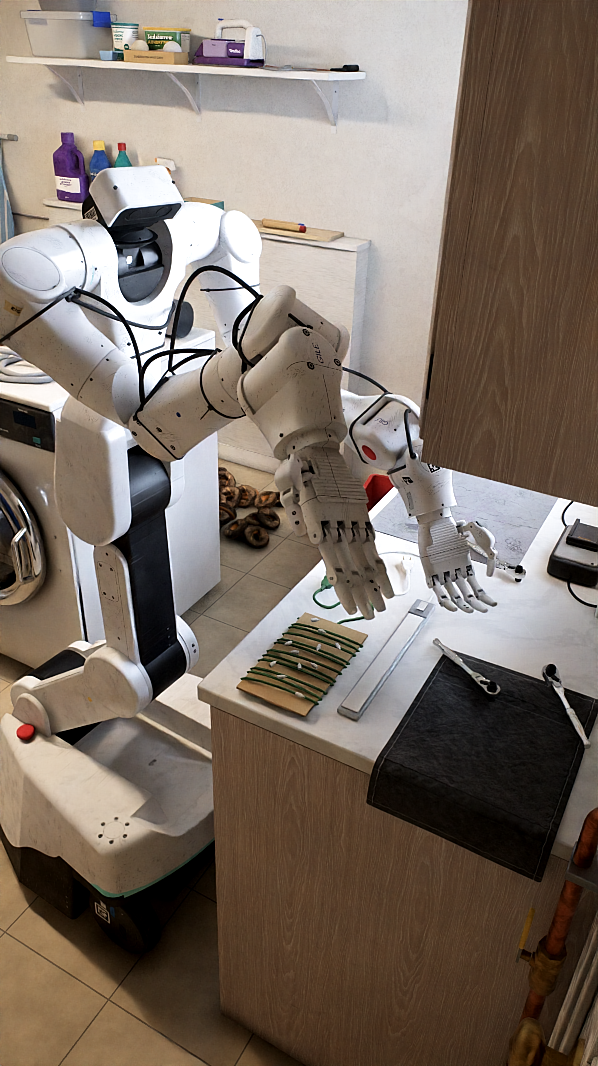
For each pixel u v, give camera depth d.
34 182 3.920
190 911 1.905
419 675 1.282
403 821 1.150
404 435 1.233
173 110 3.390
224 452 3.933
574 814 1.057
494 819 1.050
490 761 1.126
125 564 1.518
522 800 1.069
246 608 2.928
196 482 2.674
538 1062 0.759
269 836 1.329
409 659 1.314
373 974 1.360
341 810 1.207
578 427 0.772
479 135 0.700
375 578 0.790
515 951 1.157
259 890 1.418
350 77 2.853
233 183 3.404
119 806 1.695
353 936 1.339
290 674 1.256
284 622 1.388
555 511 1.753
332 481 0.789
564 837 1.026
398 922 1.262
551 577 1.532
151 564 1.569
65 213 3.773
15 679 2.569
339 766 1.165
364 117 3.021
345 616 1.408
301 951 1.440
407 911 1.238
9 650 2.593
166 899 1.930
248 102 3.215
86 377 1.091
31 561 2.230
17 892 1.933
